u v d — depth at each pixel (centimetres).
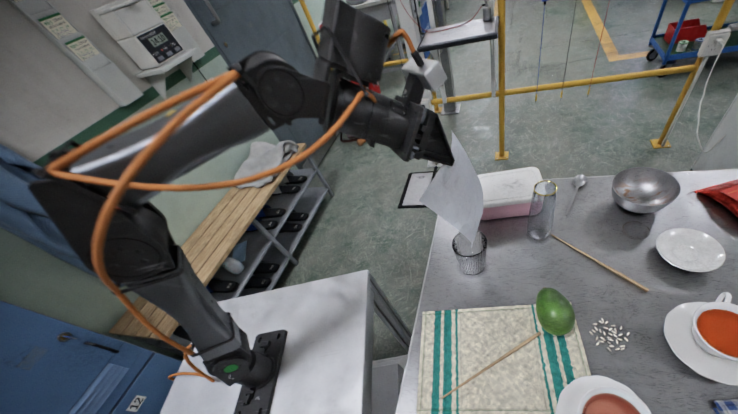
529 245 69.8
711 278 56.4
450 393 52.8
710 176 71.3
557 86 168.8
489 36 131.0
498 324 59.0
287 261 179.5
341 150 267.1
